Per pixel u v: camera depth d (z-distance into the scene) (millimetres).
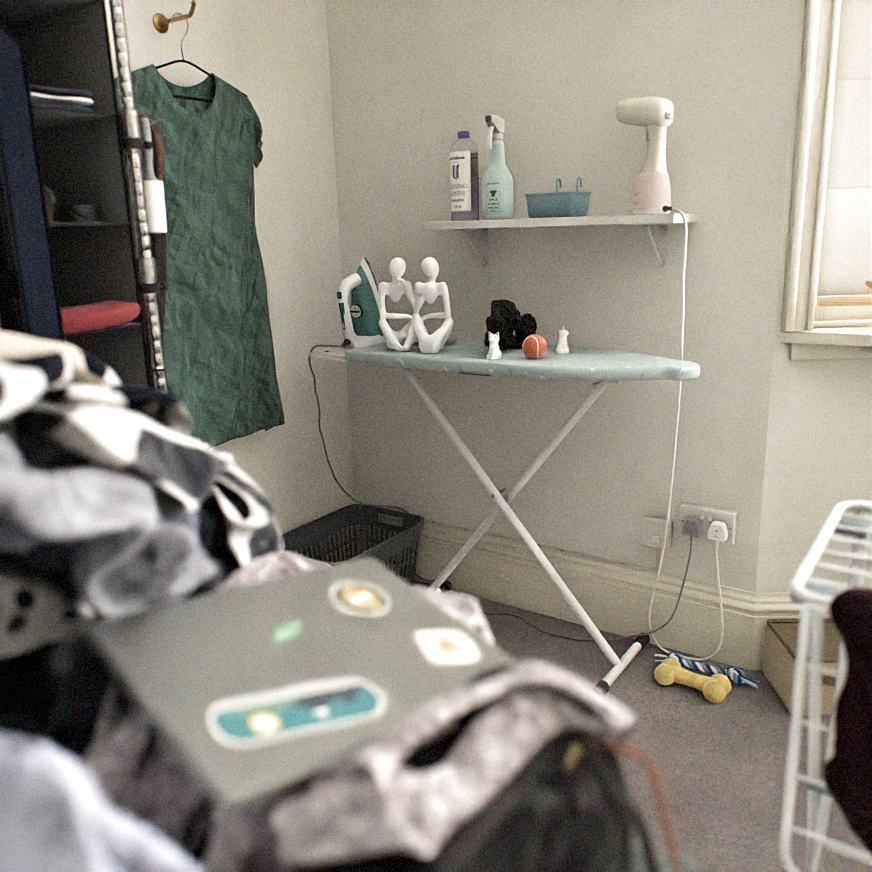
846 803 856
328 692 614
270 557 769
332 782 525
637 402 2223
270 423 2413
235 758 527
